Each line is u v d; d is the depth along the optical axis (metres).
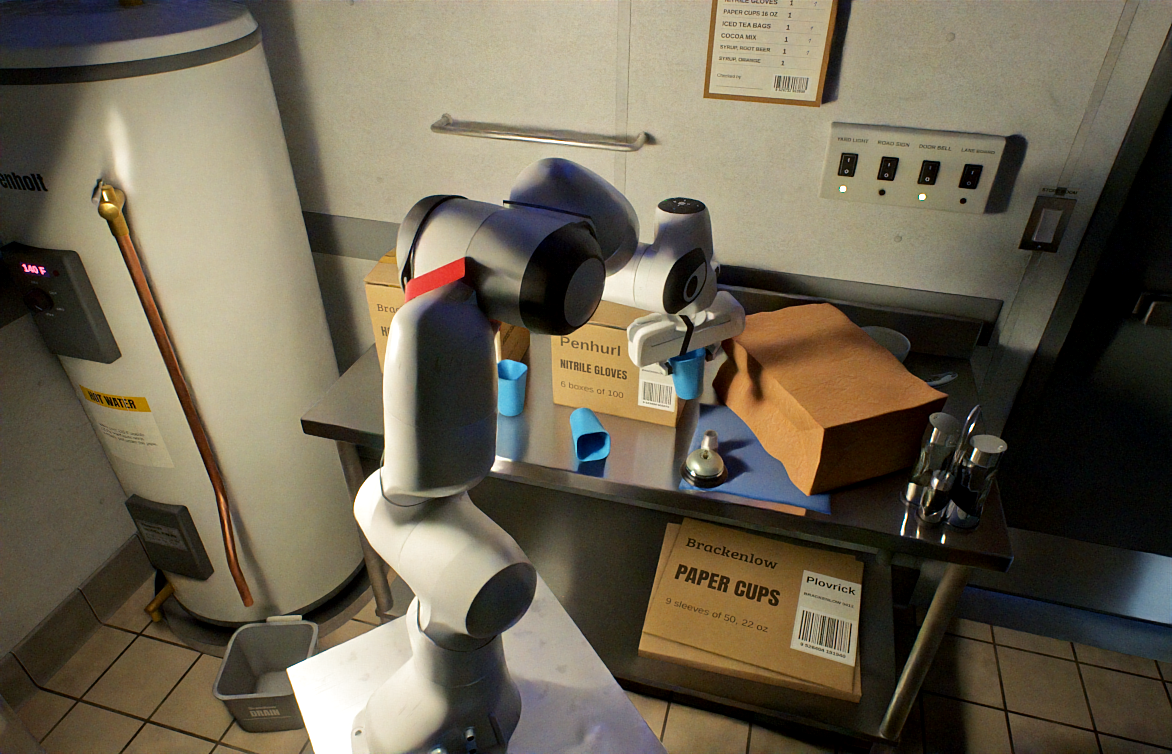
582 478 1.373
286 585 1.991
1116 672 2.028
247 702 1.774
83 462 2.002
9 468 1.806
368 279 1.495
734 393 1.506
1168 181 1.511
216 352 1.577
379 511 0.807
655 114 1.608
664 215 1.080
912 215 1.582
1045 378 1.692
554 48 1.588
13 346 1.765
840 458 1.291
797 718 1.668
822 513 1.293
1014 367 1.710
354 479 1.623
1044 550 2.095
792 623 1.820
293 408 1.772
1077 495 1.970
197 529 1.814
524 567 0.776
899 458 1.351
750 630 1.802
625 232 0.836
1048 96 1.396
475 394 0.700
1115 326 1.700
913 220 1.587
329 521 2.004
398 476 0.743
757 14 1.417
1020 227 1.538
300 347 1.742
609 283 1.082
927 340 1.687
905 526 1.269
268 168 1.539
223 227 1.475
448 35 1.633
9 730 1.648
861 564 1.972
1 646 1.862
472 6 1.585
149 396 1.583
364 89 1.757
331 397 1.554
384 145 1.825
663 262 1.047
